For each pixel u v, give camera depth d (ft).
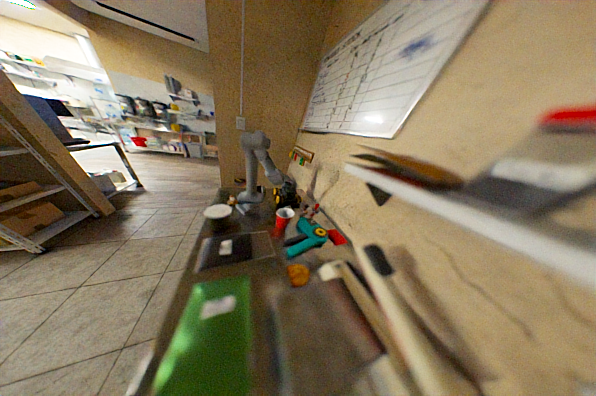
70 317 2.217
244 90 3.144
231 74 2.905
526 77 0.793
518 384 0.777
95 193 3.859
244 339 0.825
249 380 0.689
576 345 0.649
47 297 2.377
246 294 1.065
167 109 9.590
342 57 2.302
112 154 8.843
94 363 1.878
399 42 1.437
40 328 2.063
